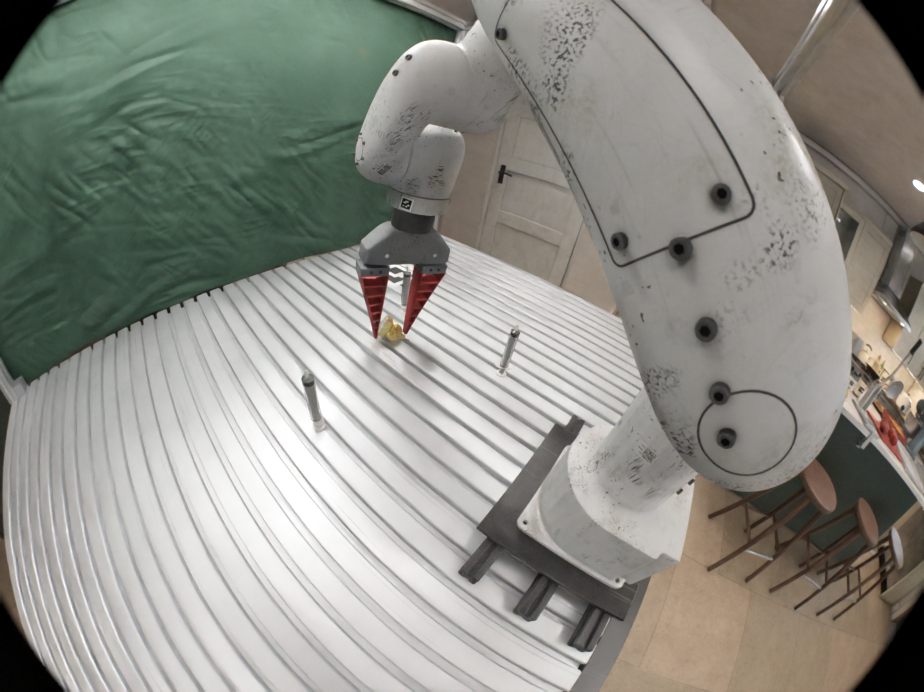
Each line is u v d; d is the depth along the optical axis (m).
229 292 0.528
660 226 0.064
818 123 0.974
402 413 0.385
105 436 0.226
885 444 0.416
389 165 0.268
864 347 1.510
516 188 2.156
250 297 0.526
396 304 0.596
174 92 0.260
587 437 0.270
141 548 0.154
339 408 0.385
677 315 0.068
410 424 0.373
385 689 0.139
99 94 0.140
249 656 0.127
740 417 0.059
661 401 0.085
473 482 0.323
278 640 0.150
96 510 0.150
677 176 0.055
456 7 1.407
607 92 0.059
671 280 0.067
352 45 0.456
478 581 0.221
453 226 2.621
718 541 1.029
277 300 0.534
